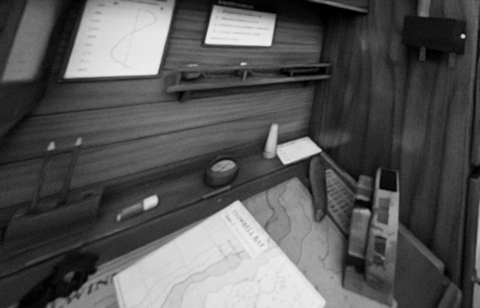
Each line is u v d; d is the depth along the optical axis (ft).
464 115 1.620
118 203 1.624
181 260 1.305
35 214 1.289
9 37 0.975
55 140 1.512
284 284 1.262
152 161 1.864
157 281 1.193
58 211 1.332
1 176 1.369
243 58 2.370
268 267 1.335
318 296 1.231
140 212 1.579
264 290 1.222
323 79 2.924
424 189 1.727
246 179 2.032
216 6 2.168
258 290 1.218
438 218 1.617
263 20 2.499
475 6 1.745
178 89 1.732
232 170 1.976
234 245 1.430
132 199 1.671
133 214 1.550
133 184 1.785
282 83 2.696
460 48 1.634
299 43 2.857
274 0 2.608
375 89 2.263
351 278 1.285
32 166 1.448
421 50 1.961
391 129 2.040
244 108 2.385
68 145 1.551
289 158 2.412
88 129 1.614
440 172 1.666
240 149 2.362
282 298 1.199
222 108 2.234
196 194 1.796
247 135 2.411
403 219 1.802
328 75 2.801
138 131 1.802
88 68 1.598
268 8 2.539
